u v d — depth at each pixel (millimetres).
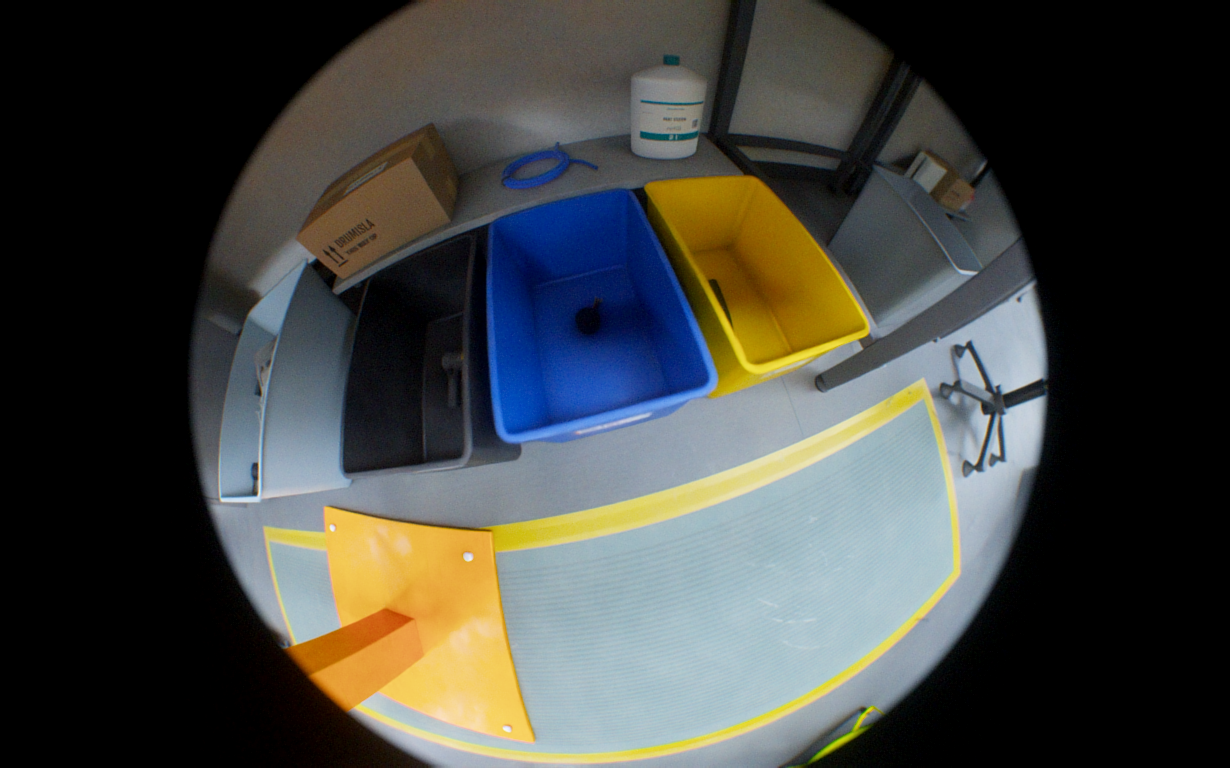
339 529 391
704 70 380
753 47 306
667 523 416
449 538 399
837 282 339
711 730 251
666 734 255
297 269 358
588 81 388
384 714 211
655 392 489
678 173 419
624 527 416
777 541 391
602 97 433
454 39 213
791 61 322
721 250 596
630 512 426
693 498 428
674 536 408
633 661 330
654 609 365
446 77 284
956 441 405
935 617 246
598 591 380
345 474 262
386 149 305
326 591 338
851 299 322
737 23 228
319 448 368
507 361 346
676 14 245
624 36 295
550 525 423
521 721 262
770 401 478
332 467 393
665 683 309
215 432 233
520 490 444
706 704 281
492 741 234
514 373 362
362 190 262
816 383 479
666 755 229
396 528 401
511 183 411
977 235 513
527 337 469
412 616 338
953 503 352
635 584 383
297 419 321
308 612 300
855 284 512
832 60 281
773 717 245
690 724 263
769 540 393
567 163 424
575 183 416
